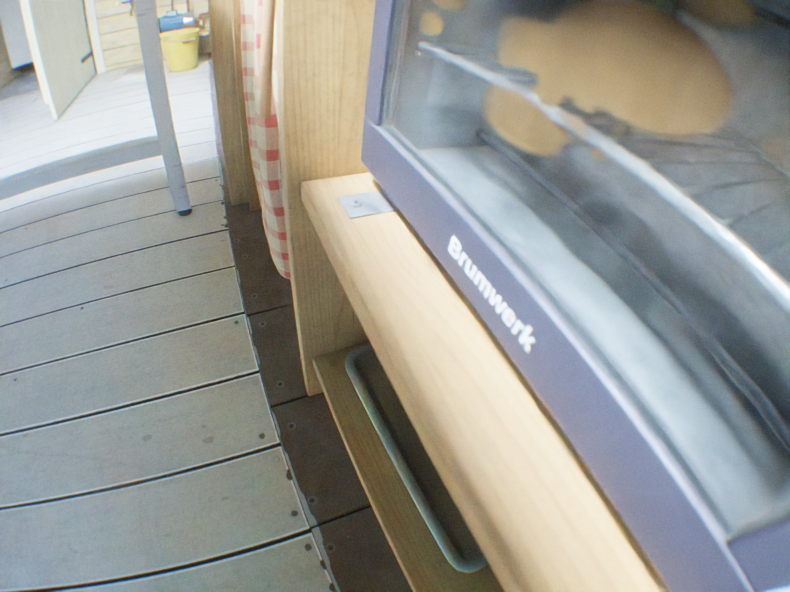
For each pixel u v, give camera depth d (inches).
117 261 28.13
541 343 5.96
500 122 5.73
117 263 27.96
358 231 10.36
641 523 4.35
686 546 3.58
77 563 12.48
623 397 4.64
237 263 29.84
